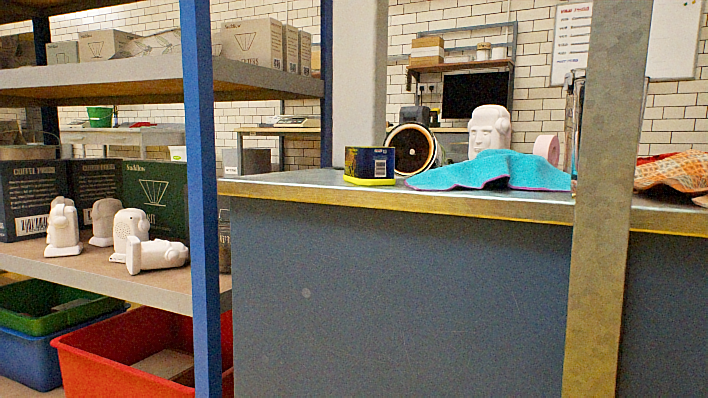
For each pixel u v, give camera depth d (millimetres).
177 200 1295
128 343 1306
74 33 6357
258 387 706
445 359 555
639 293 452
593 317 391
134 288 911
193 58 761
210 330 831
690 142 3296
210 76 786
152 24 5648
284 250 651
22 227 1266
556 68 3620
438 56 3792
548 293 491
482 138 818
